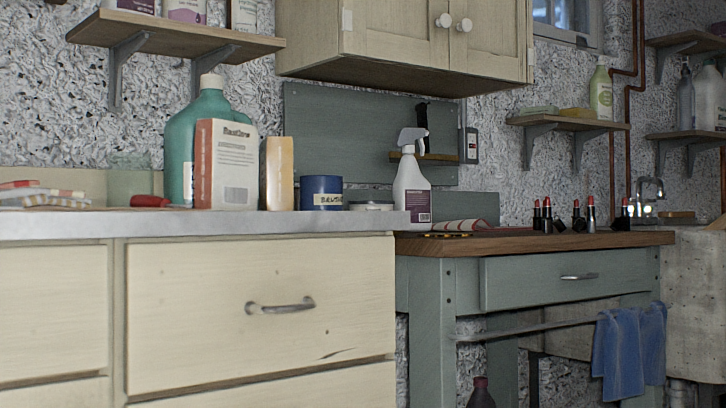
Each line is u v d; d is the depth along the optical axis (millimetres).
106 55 1460
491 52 1767
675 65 2850
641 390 1487
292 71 1651
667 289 1741
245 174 1081
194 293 955
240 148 1072
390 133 1883
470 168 2112
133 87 1495
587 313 1922
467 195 2049
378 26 1547
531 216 2283
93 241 895
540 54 2320
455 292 1284
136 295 906
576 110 2230
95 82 1450
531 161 2290
